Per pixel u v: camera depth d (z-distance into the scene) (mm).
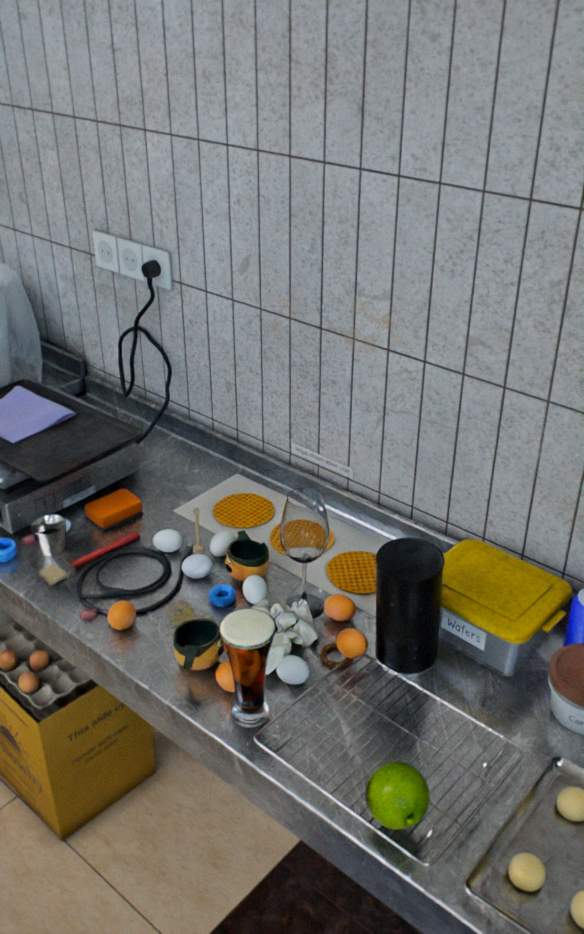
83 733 1991
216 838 2084
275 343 1721
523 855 1050
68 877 1995
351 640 1334
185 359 1934
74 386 2193
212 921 1906
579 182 1197
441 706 1300
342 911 1927
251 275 1693
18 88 1957
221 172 1640
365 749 1229
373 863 1093
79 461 1649
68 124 1888
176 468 1897
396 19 1285
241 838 2085
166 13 1578
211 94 1581
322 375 1669
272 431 1830
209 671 1361
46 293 2208
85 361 2211
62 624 1456
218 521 1714
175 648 1340
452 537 1607
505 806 1148
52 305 2211
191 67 1588
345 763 1181
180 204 1749
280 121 1500
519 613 1322
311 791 1167
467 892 1043
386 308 1504
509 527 1510
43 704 1929
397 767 1079
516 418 1414
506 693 1324
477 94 1246
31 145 2007
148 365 2034
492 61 1213
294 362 1706
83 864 2023
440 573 1264
